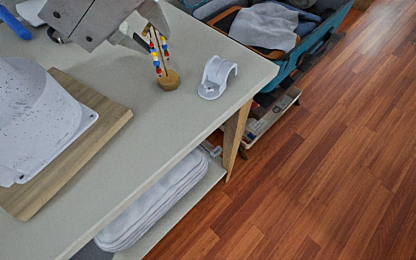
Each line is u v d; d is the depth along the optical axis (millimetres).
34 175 263
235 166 1085
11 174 252
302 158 1102
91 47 248
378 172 1058
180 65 388
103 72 381
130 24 457
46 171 267
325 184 1029
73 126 287
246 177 1054
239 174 1062
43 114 241
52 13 214
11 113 222
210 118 326
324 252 881
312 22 739
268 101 680
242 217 957
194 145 317
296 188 1021
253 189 1022
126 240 610
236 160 1102
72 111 286
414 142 1143
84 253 718
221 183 1040
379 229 925
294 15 700
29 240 242
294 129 1195
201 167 718
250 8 737
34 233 246
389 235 914
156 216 666
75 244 241
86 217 253
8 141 223
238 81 365
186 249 893
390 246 893
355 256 874
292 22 720
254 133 1093
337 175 1052
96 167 286
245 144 999
